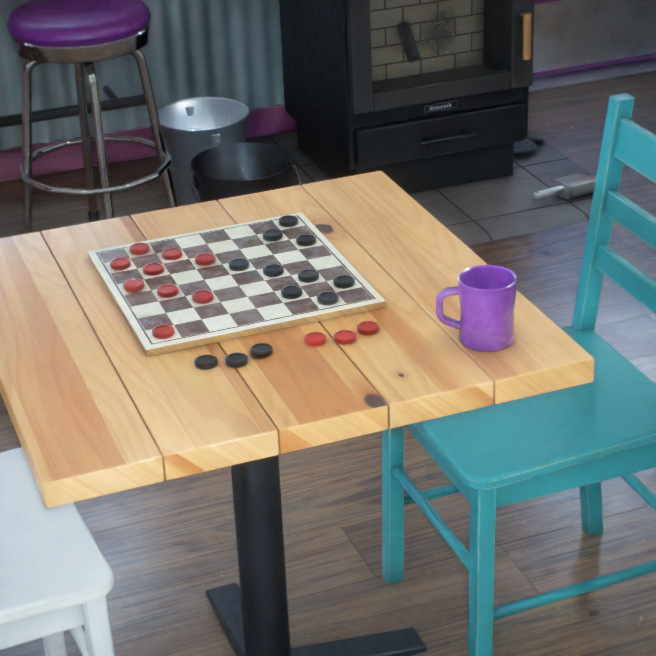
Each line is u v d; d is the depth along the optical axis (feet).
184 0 15.659
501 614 8.439
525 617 9.305
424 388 6.846
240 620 9.169
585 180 14.994
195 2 15.704
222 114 15.277
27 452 6.593
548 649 9.039
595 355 9.014
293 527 10.217
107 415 6.743
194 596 9.606
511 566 9.755
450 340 7.228
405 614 9.373
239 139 14.769
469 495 8.181
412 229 8.350
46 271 8.056
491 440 8.241
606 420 8.376
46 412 6.785
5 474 8.126
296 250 8.074
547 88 17.615
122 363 7.151
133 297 7.661
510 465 8.021
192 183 13.648
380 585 9.634
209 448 6.501
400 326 7.370
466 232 14.152
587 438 8.223
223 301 7.585
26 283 7.939
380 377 6.947
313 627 9.297
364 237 8.282
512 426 8.358
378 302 7.521
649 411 8.441
